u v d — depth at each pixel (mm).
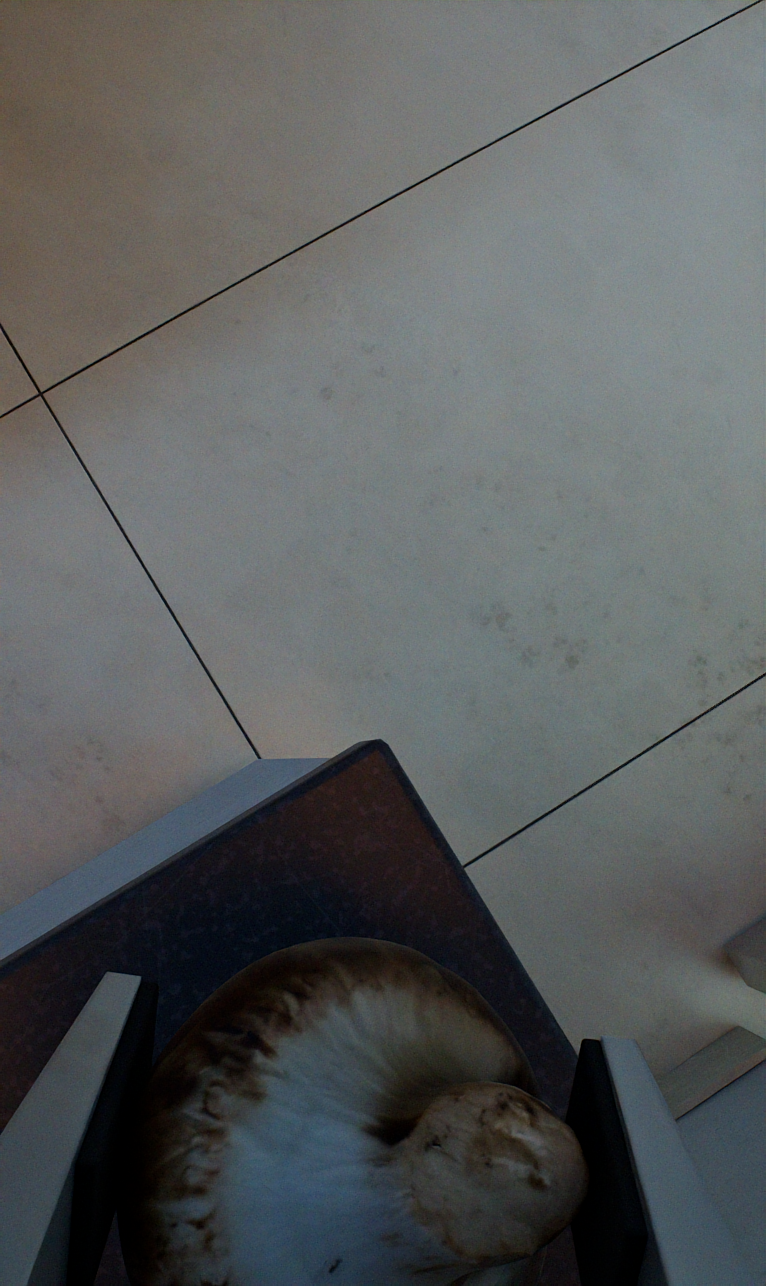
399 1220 123
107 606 1132
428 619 1156
